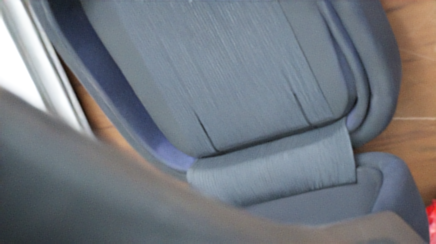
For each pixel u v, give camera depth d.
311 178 0.147
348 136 0.140
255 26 0.140
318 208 0.150
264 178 0.152
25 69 0.168
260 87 0.146
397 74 0.139
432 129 0.161
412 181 0.130
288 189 0.151
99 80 0.155
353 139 0.144
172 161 0.163
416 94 0.156
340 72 0.139
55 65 0.177
